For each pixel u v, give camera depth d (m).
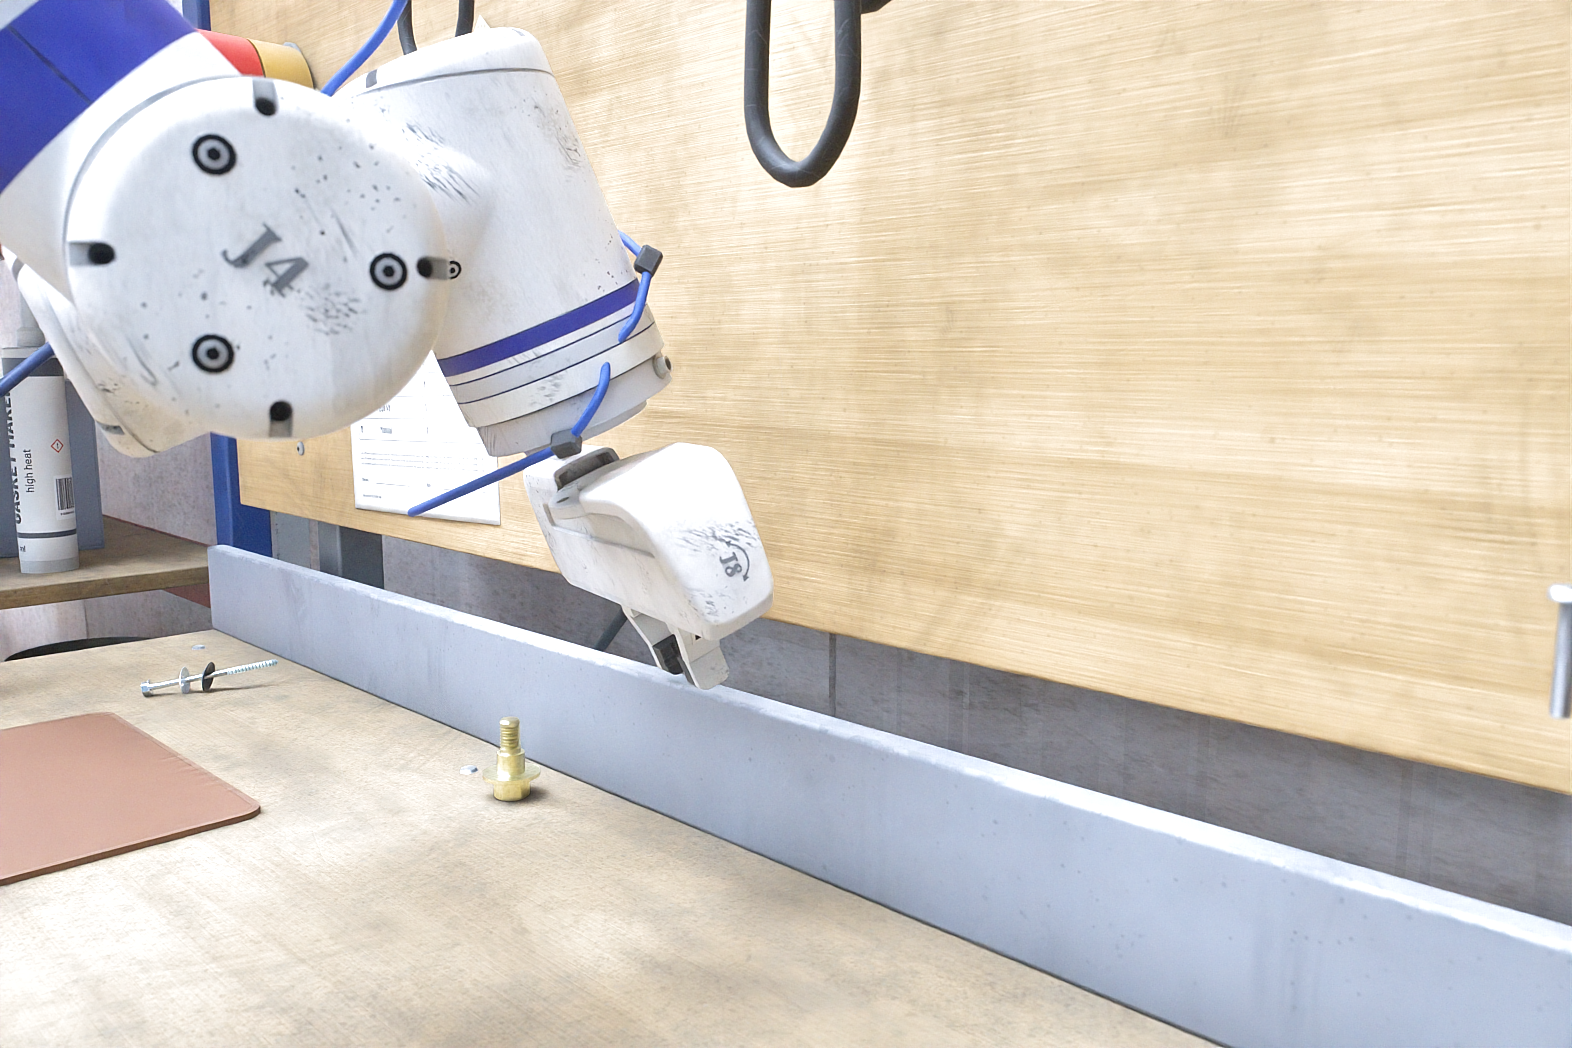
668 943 0.542
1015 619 0.534
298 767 0.771
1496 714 0.403
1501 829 0.644
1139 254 0.476
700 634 0.526
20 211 0.337
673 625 0.555
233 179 0.325
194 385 0.327
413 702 0.886
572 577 0.664
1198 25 0.450
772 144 0.497
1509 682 0.399
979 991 0.502
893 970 0.519
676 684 0.672
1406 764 0.675
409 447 0.893
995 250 0.522
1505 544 0.396
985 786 0.527
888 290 0.566
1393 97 0.406
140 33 0.338
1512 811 0.639
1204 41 0.449
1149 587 0.487
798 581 0.626
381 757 0.791
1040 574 0.522
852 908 0.577
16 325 2.551
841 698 0.974
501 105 0.501
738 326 0.639
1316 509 0.437
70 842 0.644
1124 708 0.795
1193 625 0.475
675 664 0.630
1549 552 0.387
